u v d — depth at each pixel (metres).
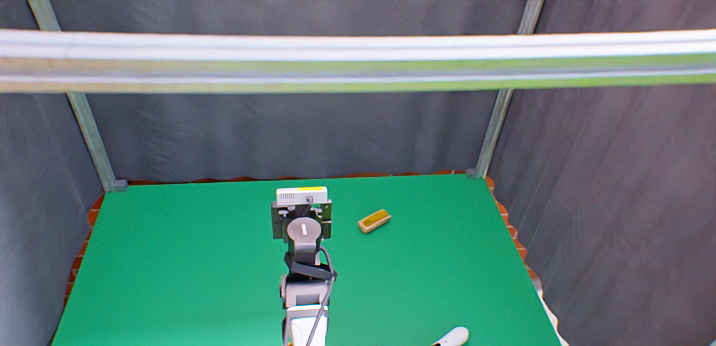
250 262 1.437
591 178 1.199
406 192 1.685
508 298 1.406
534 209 1.454
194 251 1.454
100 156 1.505
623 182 1.069
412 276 1.436
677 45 0.420
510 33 1.438
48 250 1.255
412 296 1.388
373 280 1.417
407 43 0.401
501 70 0.413
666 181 0.957
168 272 1.398
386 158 1.700
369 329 1.307
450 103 1.574
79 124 1.425
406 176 1.743
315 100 1.500
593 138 1.168
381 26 1.383
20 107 1.159
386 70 0.399
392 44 0.399
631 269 1.057
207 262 1.429
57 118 1.349
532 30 1.395
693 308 0.914
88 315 1.294
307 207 0.896
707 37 0.433
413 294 1.393
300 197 0.932
